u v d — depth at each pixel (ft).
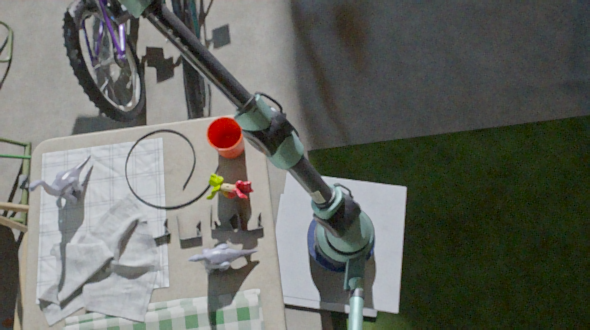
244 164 3.410
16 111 6.291
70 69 6.454
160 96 6.268
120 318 3.101
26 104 6.317
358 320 2.592
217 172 3.400
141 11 1.705
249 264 3.192
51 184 3.421
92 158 3.470
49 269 3.234
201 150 3.457
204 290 3.152
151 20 1.751
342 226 2.575
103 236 3.284
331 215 2.526
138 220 3.270
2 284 5.598
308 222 3.646
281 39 6.457
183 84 6.308
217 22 6.584
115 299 3.152
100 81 6.377
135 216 3.283
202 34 6.535
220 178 3.137
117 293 3.161
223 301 3.112
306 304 5.342
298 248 3.589
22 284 4.218
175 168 3.423
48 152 3.504
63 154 3.489
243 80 6.288
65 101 6.306
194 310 3.098
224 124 3.291
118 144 3.495
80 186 3.320
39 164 3.478
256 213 3.297
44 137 6.158
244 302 3.101
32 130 6.196
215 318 3.077
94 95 4.927
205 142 3.475
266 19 6.566
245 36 6.495
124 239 3.271
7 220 4.141
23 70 6.480
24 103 6.323
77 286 3.149
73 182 3.235
